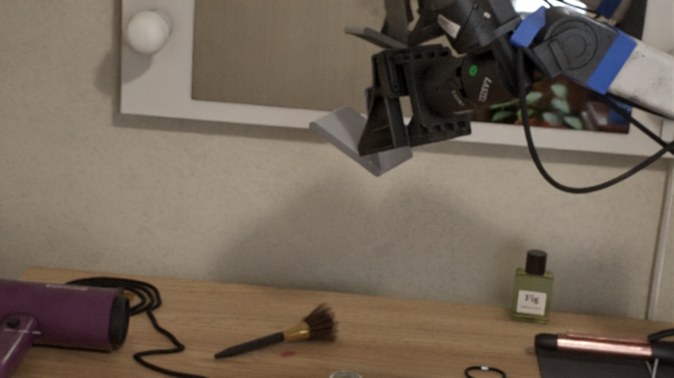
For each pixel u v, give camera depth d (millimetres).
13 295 1514
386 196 1795
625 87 1234
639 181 1763
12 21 1759
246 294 1746
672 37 1658
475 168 1774
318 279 1839
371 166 1358
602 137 1703
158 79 1722
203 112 1731
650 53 1228
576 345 1571
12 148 1814
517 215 1790
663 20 1652
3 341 1431
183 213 1824
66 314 1504
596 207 1778
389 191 1793
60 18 1753
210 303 1707
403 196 1794
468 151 1768
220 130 1784
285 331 1579
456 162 1774
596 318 1748
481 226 1798
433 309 1739
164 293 1730
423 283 1830
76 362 1505
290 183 1800
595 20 1261
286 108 1722
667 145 1306
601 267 1804
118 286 1734
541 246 1801
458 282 1826
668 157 1705
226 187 1808
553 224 1790
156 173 1809
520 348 1631
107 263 1855
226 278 1849
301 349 1583
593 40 1212
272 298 1738
